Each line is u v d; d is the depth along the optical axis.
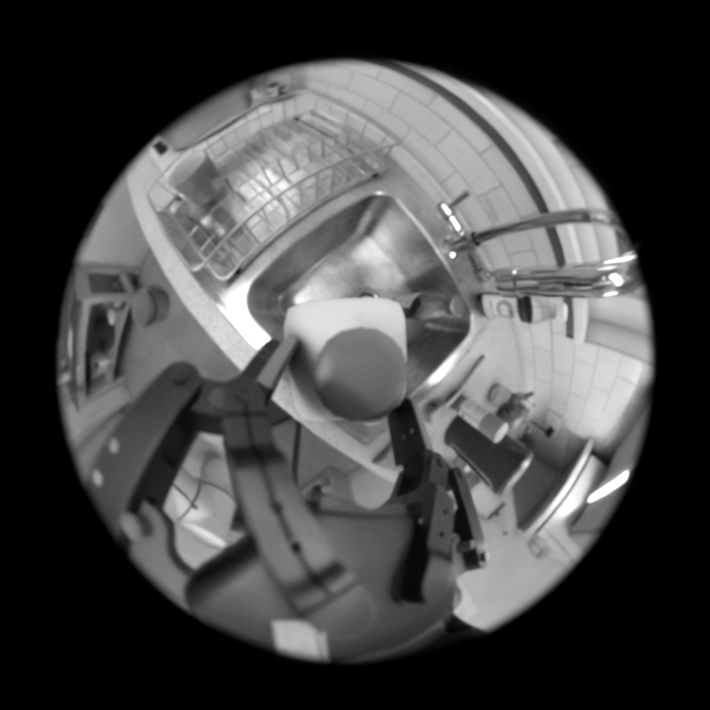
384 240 0.406
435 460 0.069
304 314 0.083
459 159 0.155
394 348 0.065
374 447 0.400
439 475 0.062
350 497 1.329
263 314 0.323
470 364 0.400
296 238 0.246
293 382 0.090
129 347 0.742
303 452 1.409
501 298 0.276
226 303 0.248
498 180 0.137
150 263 0.647
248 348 0.280
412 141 0.175
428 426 0.422
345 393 0.065
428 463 0.068
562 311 0.149
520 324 0.365
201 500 0.266
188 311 0.898
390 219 0.322
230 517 0.319
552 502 0.185
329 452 1.464
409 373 0.436
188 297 0.224
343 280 0.457
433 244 0.297
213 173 0.115
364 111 0.128
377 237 0.416
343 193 0.235
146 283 0.685
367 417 0.068
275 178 0.199
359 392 0.066
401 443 0.089
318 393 0.064
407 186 0.248
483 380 0.431
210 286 0.230
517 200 0.140
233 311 0.255
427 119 0.097
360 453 0.396
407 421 0.094
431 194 0.262
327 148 0.192
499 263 0.303
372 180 0.233
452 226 0.246
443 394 0.403
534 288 0.068
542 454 0.529
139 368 0.830
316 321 0.081
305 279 0.434
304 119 0.135
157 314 0.724
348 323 0.080
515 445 0.265
